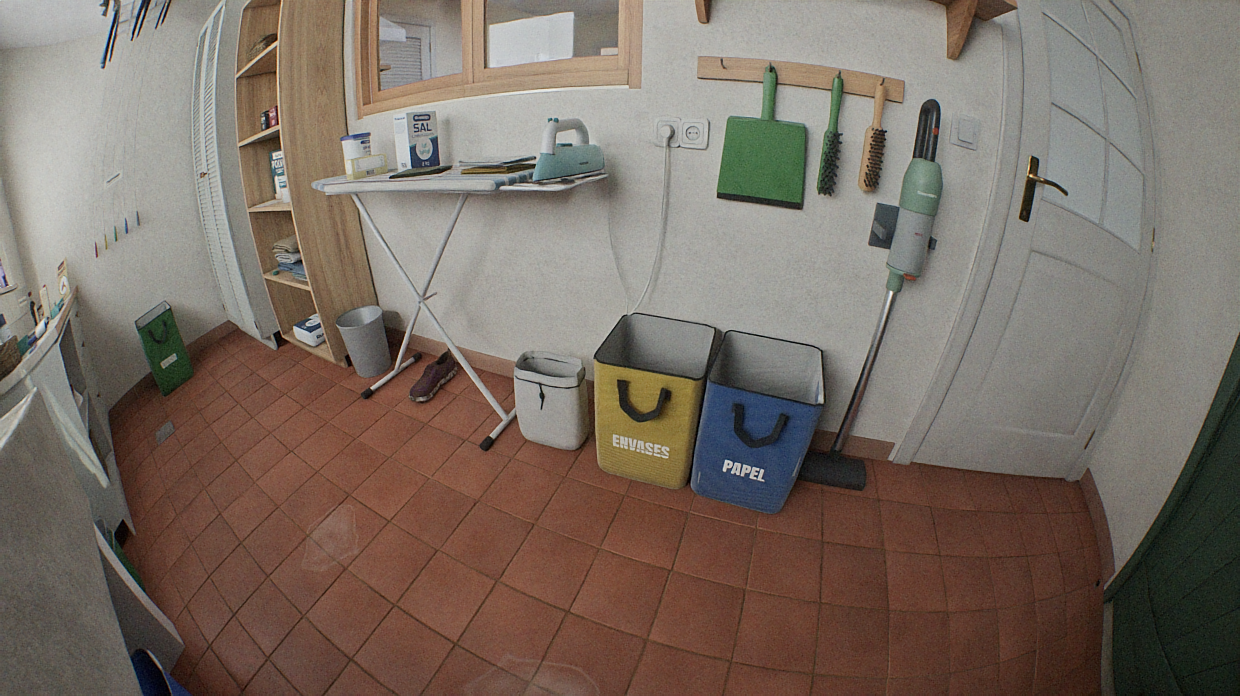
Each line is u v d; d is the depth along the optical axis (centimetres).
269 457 112.3
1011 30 54.6
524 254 139.1
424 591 82.5
